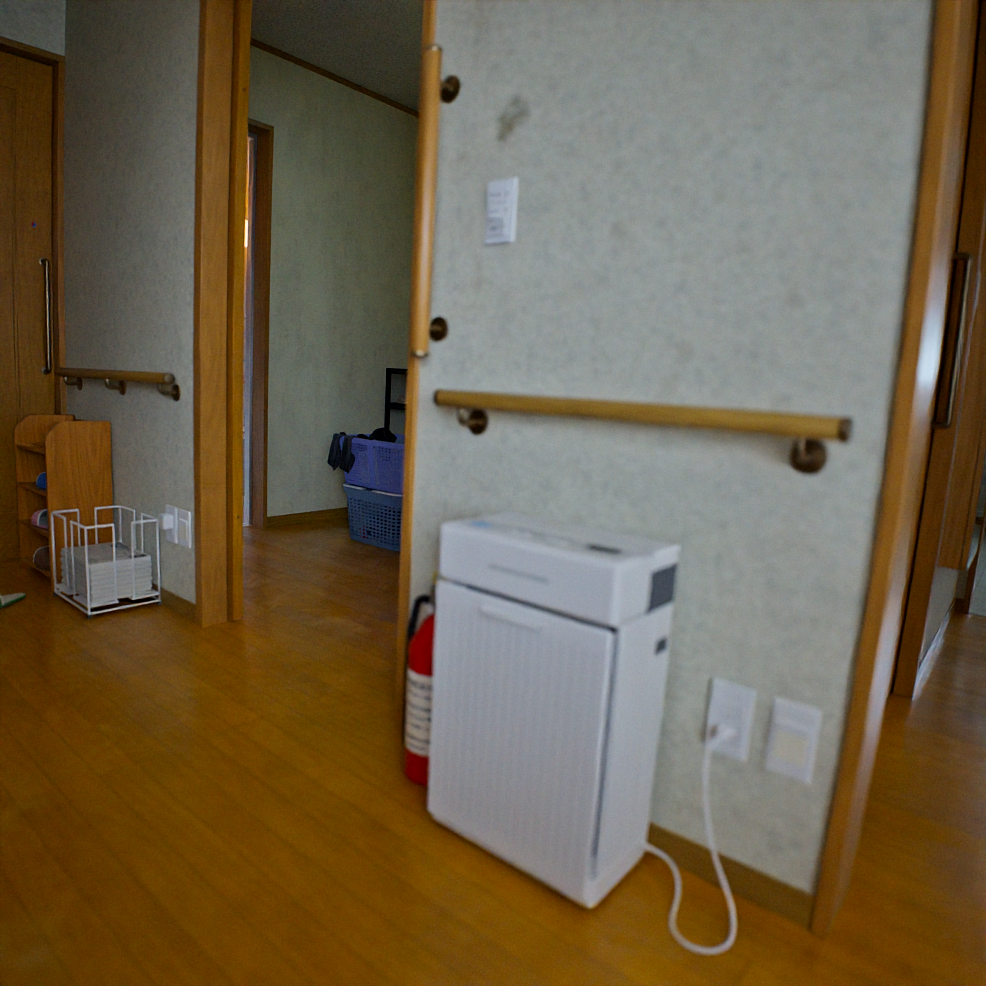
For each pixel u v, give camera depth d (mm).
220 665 1918
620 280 1175
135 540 2464
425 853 1194
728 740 1112
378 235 3970
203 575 2171
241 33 1978
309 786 1373
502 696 1121
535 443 1317
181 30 2026
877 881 1165
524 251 1295
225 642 2085
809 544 1015
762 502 1054
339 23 3031
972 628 2604
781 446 1029
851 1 909
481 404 1301
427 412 1491
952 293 1790
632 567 995
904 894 1132
